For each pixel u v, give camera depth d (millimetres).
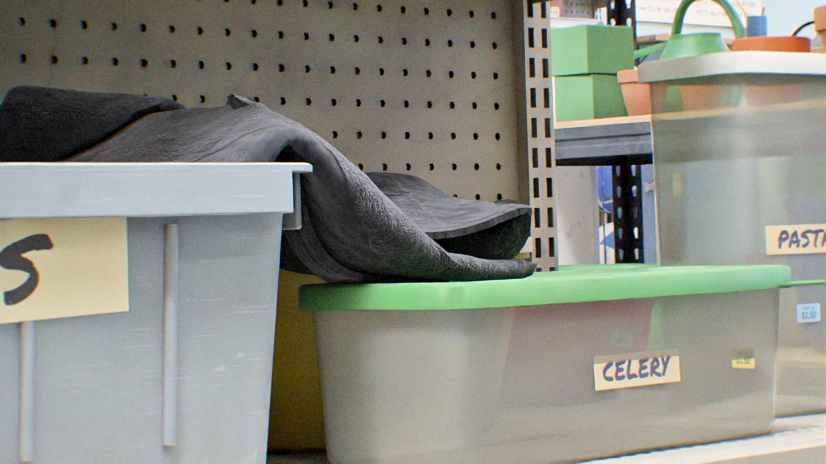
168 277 1070
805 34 7876
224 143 1139
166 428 1074
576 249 3930
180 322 1079
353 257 1173
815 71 1449
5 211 990
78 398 1040
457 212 1230
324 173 1135
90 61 1531
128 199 1036
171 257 1069
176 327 1073
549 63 1832
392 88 1726
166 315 1071
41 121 1207
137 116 1216
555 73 3488
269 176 1095
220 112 1172
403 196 1269
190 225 1081
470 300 1130
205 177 1068
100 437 1050
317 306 1196
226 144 1137
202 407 1091
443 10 1766
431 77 1755
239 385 1107
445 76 1766
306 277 1292
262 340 1116
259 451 1118
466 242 1215
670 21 7349
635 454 1243
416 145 1742
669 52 3621
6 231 1003
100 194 1026
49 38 1508
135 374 1062
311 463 1251
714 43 3585
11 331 1013
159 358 1072
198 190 1065
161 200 1049
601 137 3359
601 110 3450
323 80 1677
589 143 3380
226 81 1613
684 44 3601
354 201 1143
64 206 1012
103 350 1049
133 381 1062
